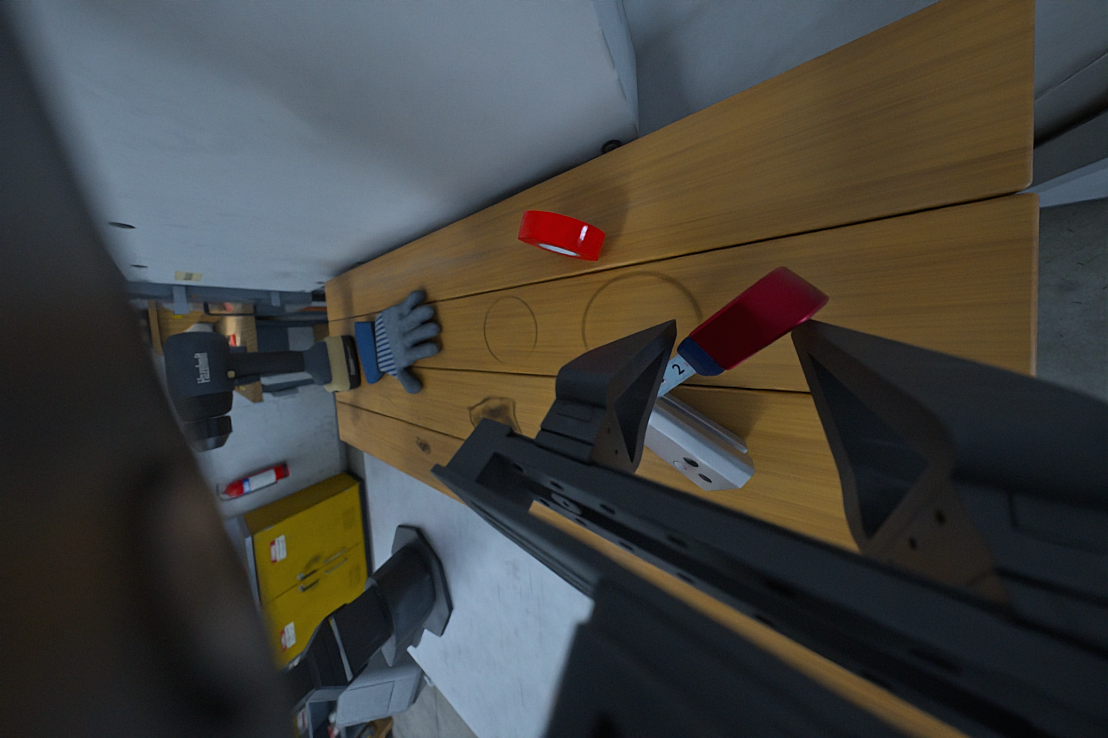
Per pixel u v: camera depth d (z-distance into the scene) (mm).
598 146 224
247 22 123
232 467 2315
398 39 134
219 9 118
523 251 266
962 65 117
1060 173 322
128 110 164
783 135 151
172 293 626
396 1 119
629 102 196
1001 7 111
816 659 159
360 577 2710
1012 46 110
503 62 149
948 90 119
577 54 147
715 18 204
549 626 340
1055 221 551
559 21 131
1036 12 214
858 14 207
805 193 148
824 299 86
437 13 124
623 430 103
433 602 483
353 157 219
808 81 144
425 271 368
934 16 120
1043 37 235
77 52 131
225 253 424
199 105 164
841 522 149
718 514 50
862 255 137
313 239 389
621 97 177
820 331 81
